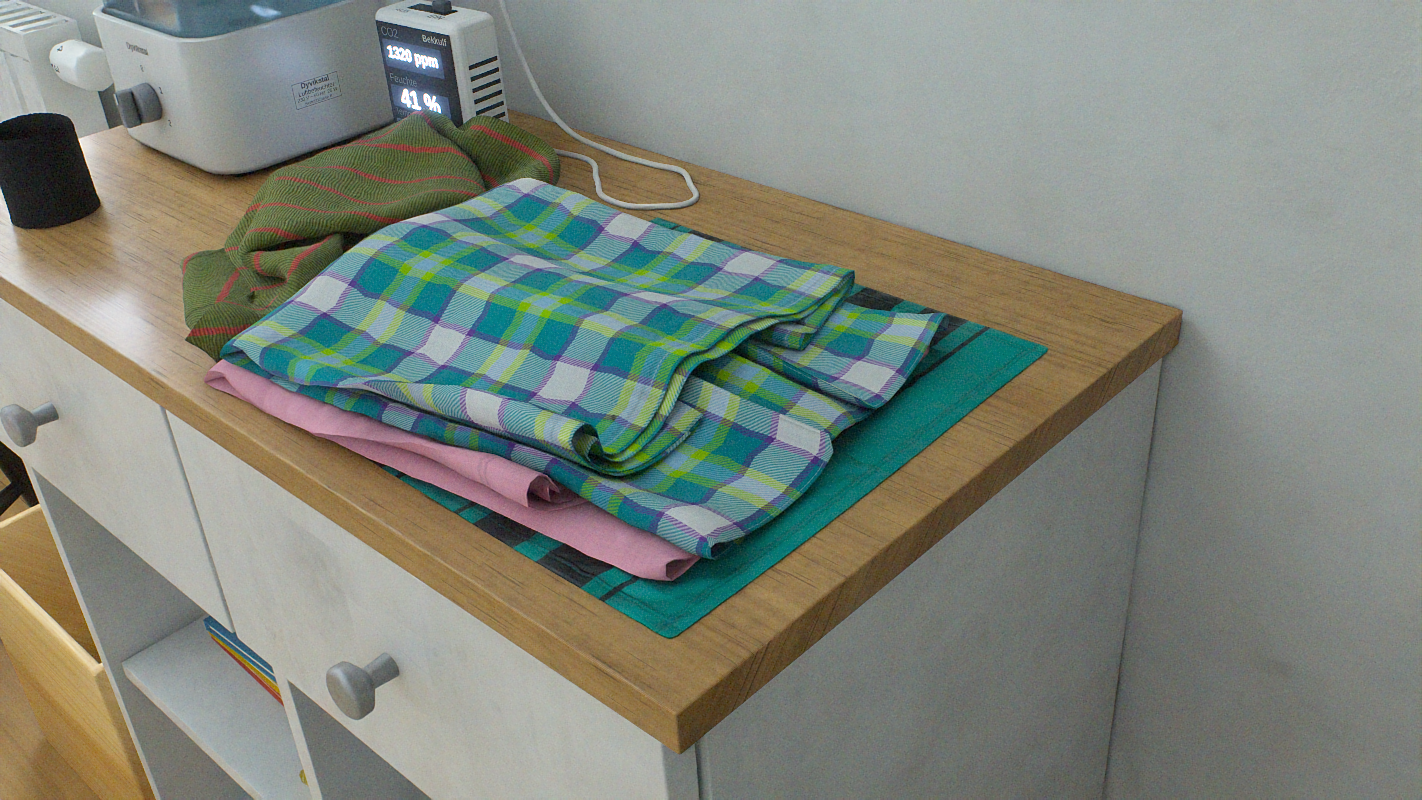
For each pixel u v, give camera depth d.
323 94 0.987
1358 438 0.695
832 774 0.618
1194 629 0.822
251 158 0.963
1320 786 0.806
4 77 1.598
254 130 0.956
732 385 0.646
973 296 0.756
